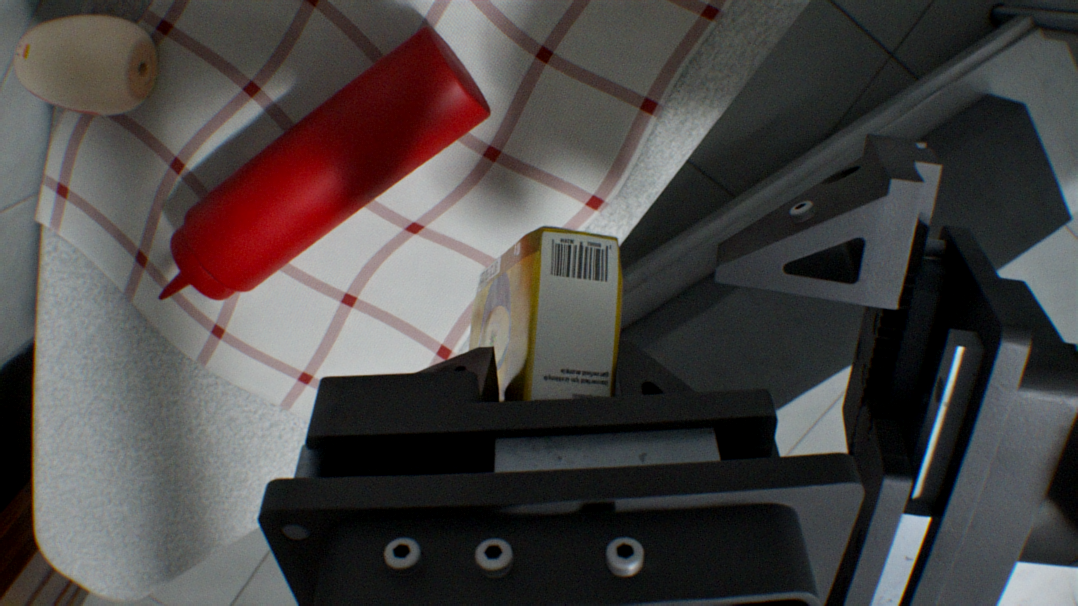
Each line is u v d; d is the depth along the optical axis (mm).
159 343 490
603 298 204
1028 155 1060
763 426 153
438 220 463
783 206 217
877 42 1251
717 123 1296
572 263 203
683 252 1225
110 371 497
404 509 141
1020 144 1055
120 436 513
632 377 199
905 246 189
